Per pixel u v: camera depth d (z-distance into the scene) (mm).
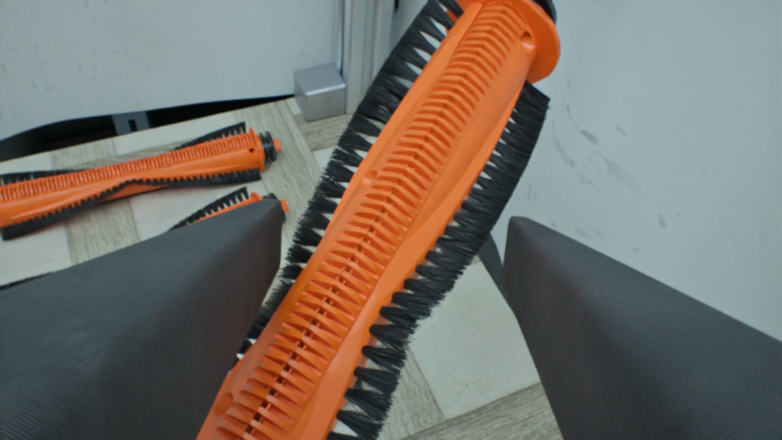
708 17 222
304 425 111
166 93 456
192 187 423
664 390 60
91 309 65
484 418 346
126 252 86
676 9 231
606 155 288
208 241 96
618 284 88
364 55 449
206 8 414
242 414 108
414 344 369
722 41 221
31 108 432
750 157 235
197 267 83
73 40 406
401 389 352
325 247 126
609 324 75
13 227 393
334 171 143
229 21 425
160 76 444
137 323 63
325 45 464
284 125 465
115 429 55
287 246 402
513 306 126
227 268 92
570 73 295
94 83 434
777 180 228
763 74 216
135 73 436
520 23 148
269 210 125
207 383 85
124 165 396
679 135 251
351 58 437
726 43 220
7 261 378
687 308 79
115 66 427
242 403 109
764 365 63
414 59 149
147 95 453
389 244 125
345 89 459
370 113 146
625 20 250
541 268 106
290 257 141
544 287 103
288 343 113
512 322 383
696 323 74
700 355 64
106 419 54
